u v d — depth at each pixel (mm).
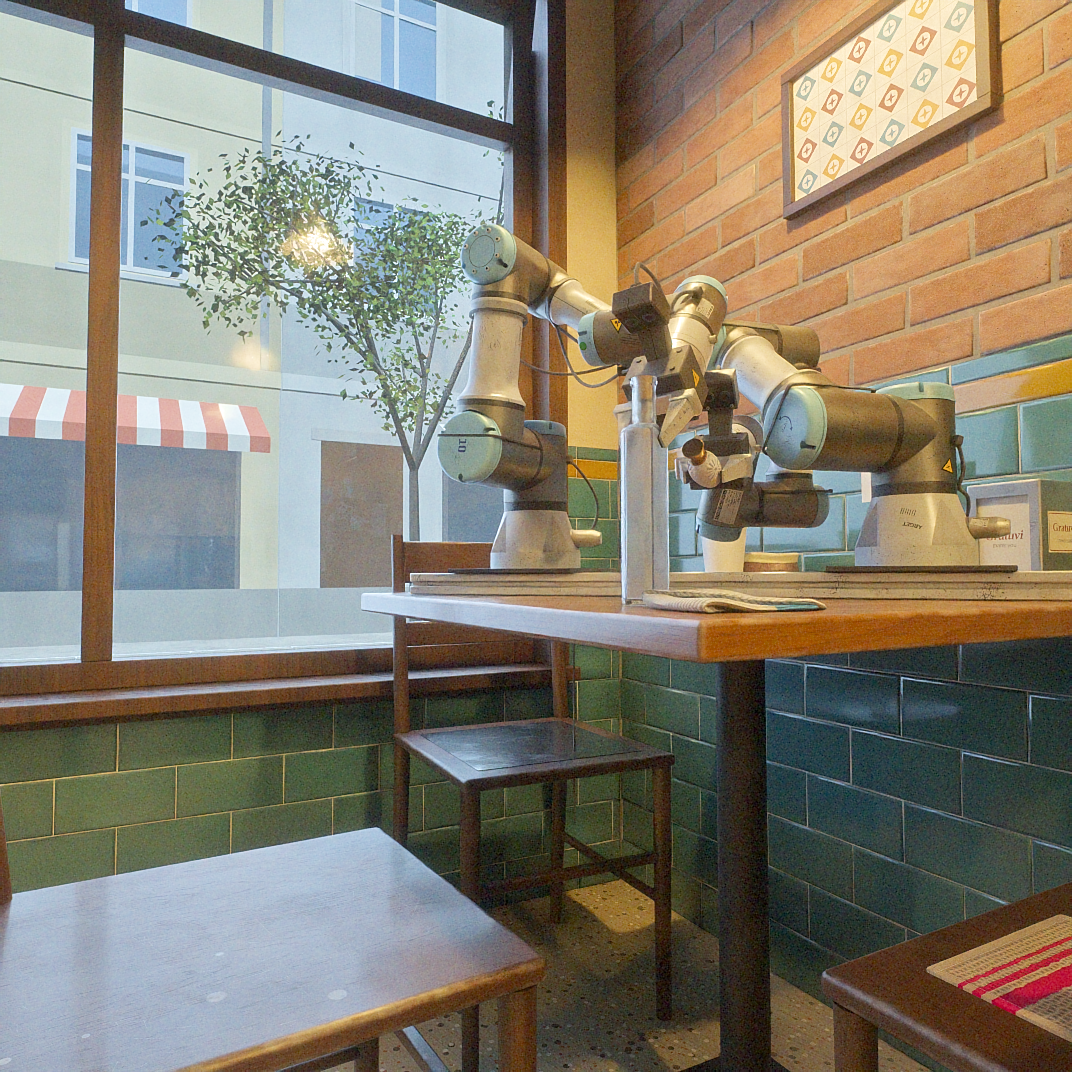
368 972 618
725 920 988
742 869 976
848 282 1370
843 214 1380
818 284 1426
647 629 531
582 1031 1310
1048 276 1069
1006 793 1106
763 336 1025
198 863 852
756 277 1570
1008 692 1105
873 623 555
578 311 1017
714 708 1657
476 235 963
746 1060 966
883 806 1285
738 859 978
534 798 1850
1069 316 1042
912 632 574
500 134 1981
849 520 1354
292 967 626
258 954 648
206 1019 553
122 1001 577
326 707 1631
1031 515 933
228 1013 561
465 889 1194
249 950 655
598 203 2005
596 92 2015
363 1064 929
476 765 1278
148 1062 505
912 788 1237
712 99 1698
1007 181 1120
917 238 1251
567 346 1942
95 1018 555
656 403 744
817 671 1412
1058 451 1051
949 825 1181
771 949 1500
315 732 1619
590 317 889
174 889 782
